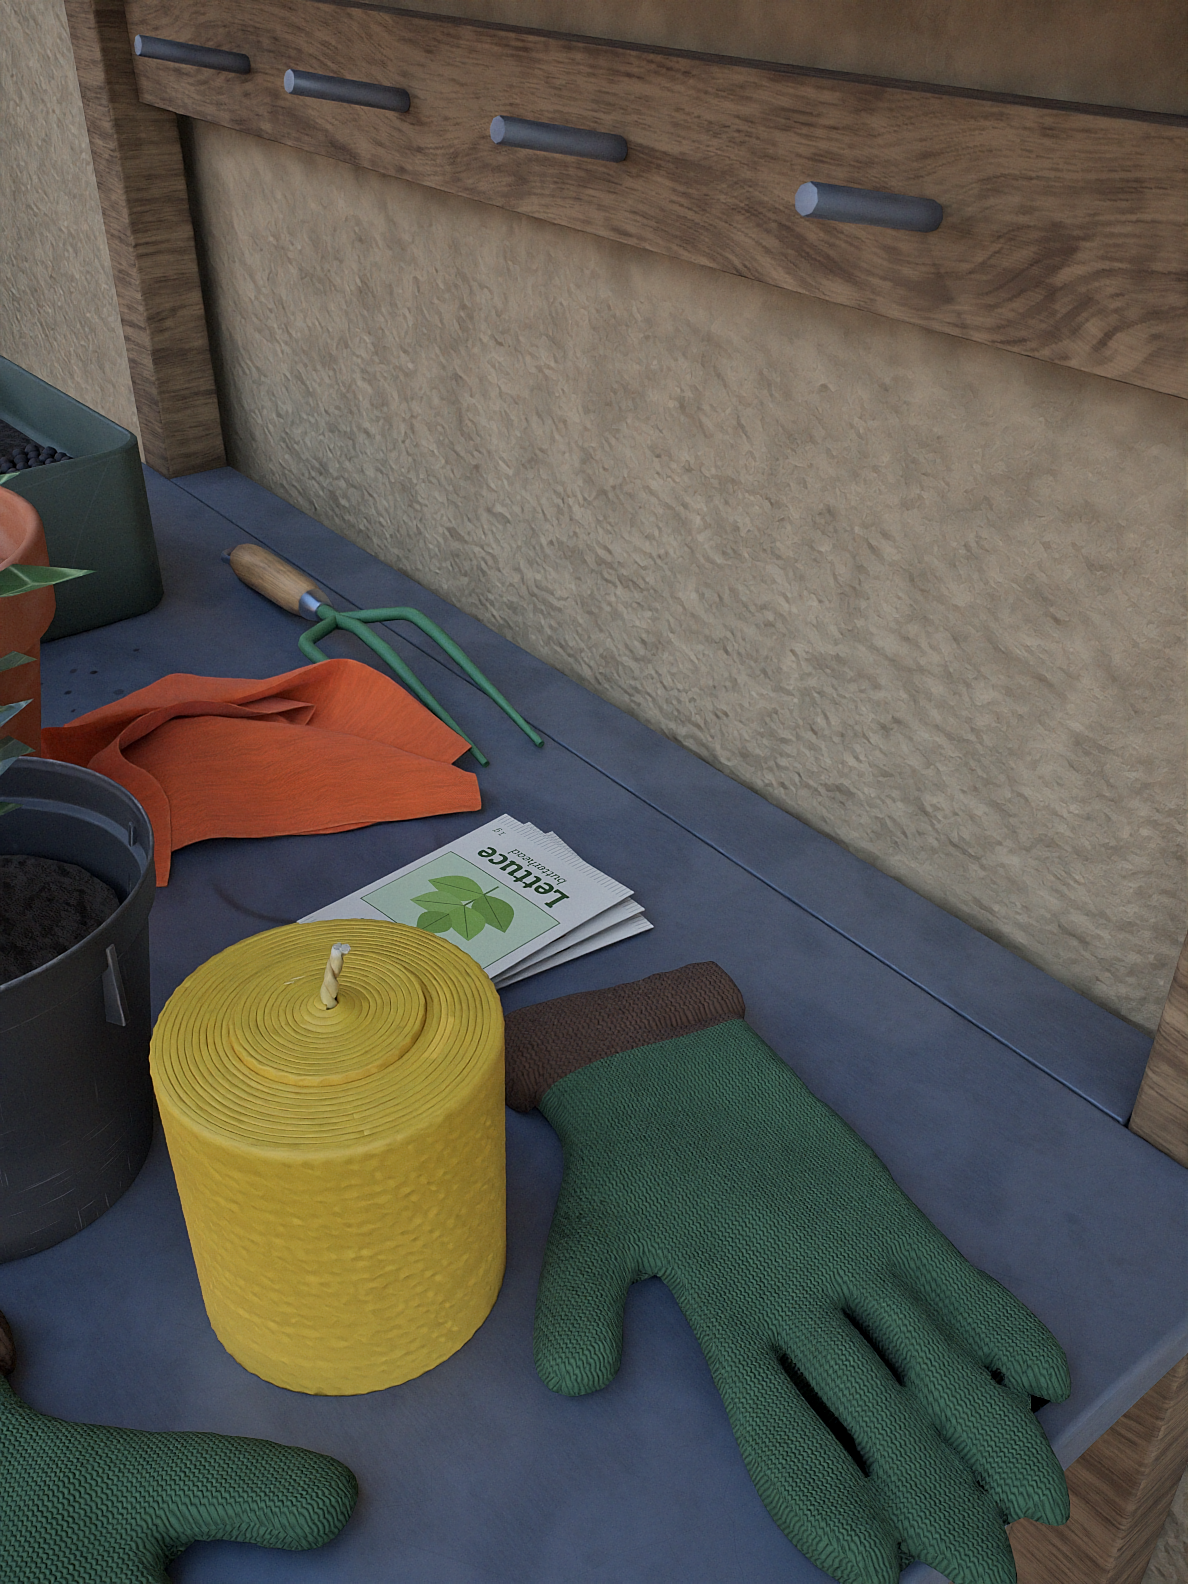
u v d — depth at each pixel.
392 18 0.661
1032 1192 0.475
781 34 0.535
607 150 0.561
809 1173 0.462
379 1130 0.361
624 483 0.699
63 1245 0.454
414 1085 0.373
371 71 0.688
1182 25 0.421
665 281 0.628
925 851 0.619
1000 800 0.575
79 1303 0.436
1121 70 0.439
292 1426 0.402
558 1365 0.405
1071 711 0.532
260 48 0.762
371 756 0.665
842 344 0.561
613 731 0.727
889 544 0.576
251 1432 0.401
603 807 0.667
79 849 0.479
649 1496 0.386
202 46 0.761
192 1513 0.368
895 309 0.489
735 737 0.697
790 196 0.509
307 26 0.719
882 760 0.621
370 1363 0.404
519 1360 0.420
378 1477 0.390
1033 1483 0.378
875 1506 0.371
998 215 0.446
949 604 0.561
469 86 0.633
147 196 0.927
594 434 0.705
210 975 0.410
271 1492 0.370
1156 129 0.399
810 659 0.635
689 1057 0.502
